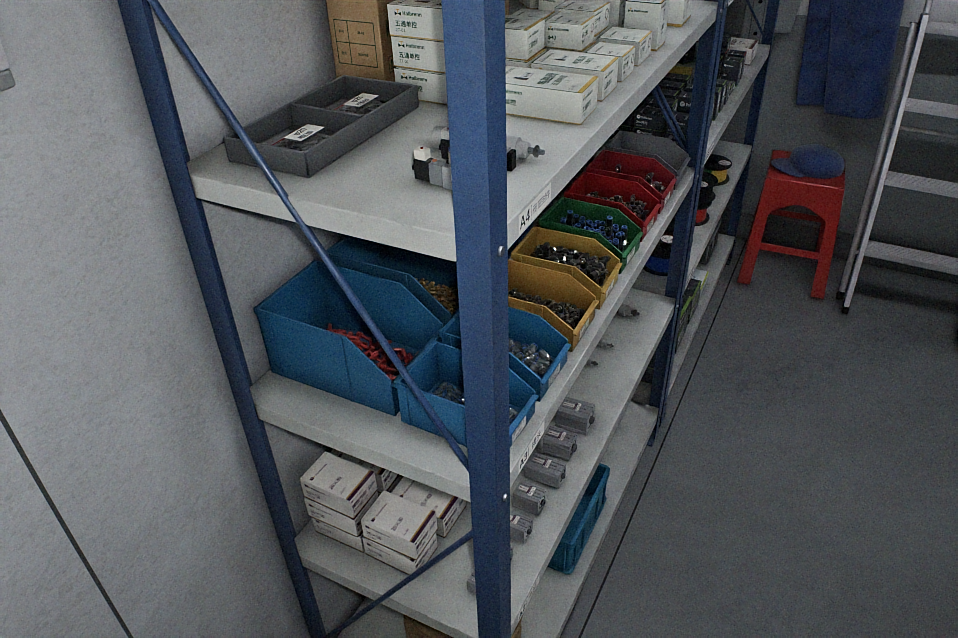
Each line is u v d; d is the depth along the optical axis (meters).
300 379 1.139
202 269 0.971
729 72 2.163
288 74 1.054
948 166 2.626
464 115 0.653
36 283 0.778
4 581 0.825
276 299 1.128
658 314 1.895
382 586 1.272
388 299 1.165
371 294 1.178
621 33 1.180
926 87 2.523
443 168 0.813
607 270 1.321
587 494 1.915
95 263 0.840
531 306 1.170
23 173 0.734
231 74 0.956
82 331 0.847
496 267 0.749
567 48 1.112
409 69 1.043
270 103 1.036
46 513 0.859
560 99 0.961
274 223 1.109
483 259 0.734
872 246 2.586
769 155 2.920
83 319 0.844
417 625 1.484
